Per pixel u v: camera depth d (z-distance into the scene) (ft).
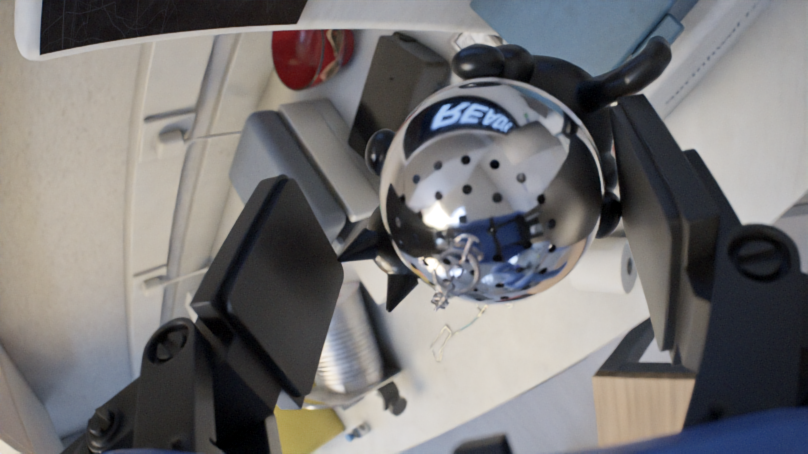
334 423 2.862
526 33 0.750
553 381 5.351
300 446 2.650
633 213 0.271
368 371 2.174
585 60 0.694
